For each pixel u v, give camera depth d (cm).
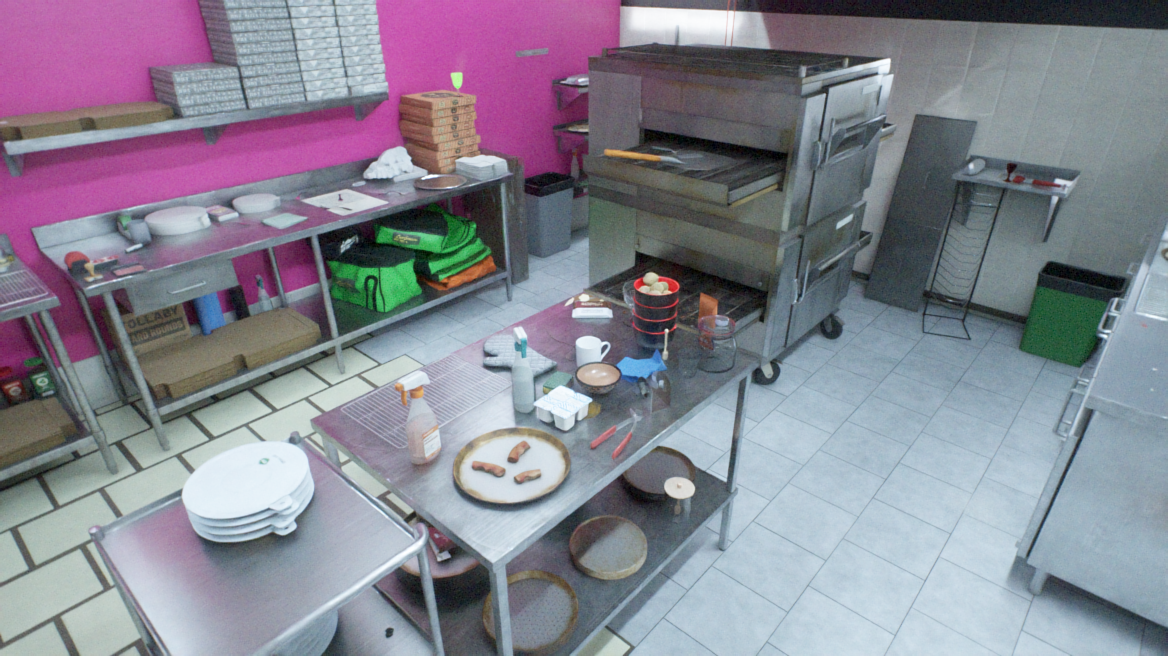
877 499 294.8
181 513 158.9
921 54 419.1
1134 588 222.2
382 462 177.2
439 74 444.5
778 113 296.1
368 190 396.8
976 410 354.9
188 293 306.2
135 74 319.4
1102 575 227.6
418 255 427.3
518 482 169.7
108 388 354.4
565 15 510.7
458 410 198.3
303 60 345.2
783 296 337.1
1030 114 392.9
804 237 333.0
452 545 215.1
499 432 186.9
